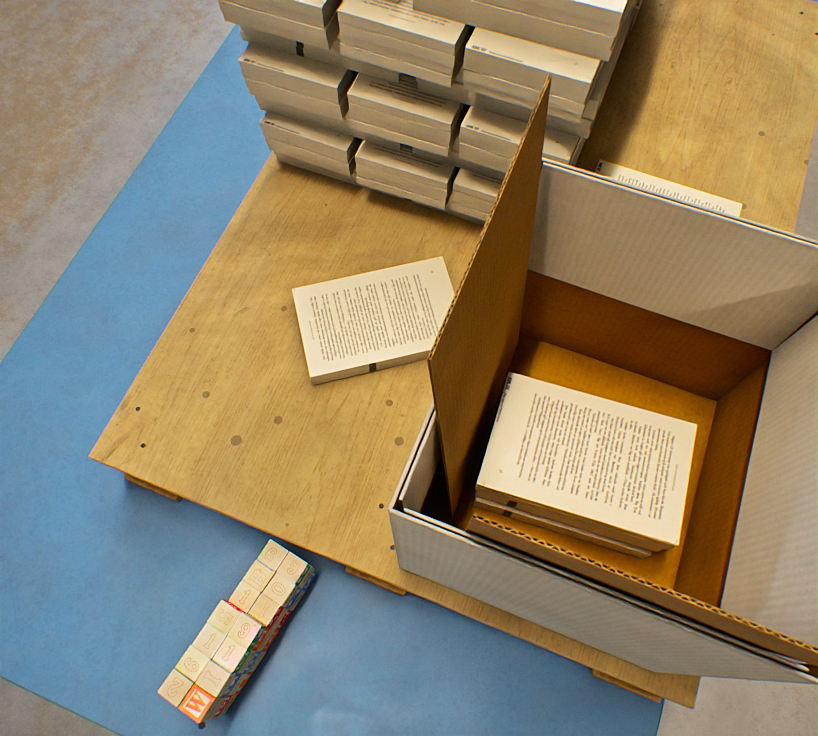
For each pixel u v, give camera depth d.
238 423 0.921
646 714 0.896
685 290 0.725
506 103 0.814
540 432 0.780
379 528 0.863
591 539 0.830
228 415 0.926
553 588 0.534
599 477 0.758
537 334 0.950
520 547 0.472
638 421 0.784
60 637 0.941
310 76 0.860
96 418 1.068
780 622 0.534
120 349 1.115
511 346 0.890
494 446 0.774
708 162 1.090
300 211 1.059
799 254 0.619
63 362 1.107
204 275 1.014
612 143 1.107
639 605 0.487
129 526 1.000
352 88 0.851
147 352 1.113
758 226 0.615
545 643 0.808
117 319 1.137
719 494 0.786
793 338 0.713
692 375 0.887
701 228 0.637
